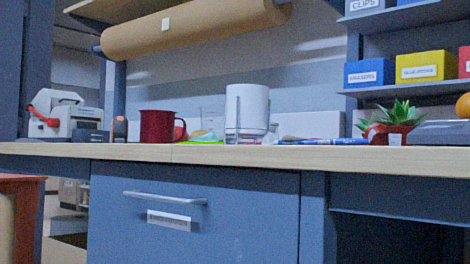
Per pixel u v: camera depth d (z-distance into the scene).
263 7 1.275
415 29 1.185
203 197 0.767
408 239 0.926
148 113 0.979
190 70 1.843
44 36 3.066
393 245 0.869
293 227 0.635
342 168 0.554
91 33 7.720
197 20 1.460
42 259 1.515
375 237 0.810
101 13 1.955
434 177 0.516
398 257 0.887
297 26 1.481
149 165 0.878
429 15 1.079
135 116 2.098
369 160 0.530
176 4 1.805
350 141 0.622
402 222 0.902
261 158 0.644
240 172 0.711
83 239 1.635
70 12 1.956
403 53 1.196
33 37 3.010
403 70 1.033
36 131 1.782
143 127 0.984
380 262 0.825
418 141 0.625
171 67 1.931
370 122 0.986
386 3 1.081
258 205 0.682
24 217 2.095
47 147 1.126
